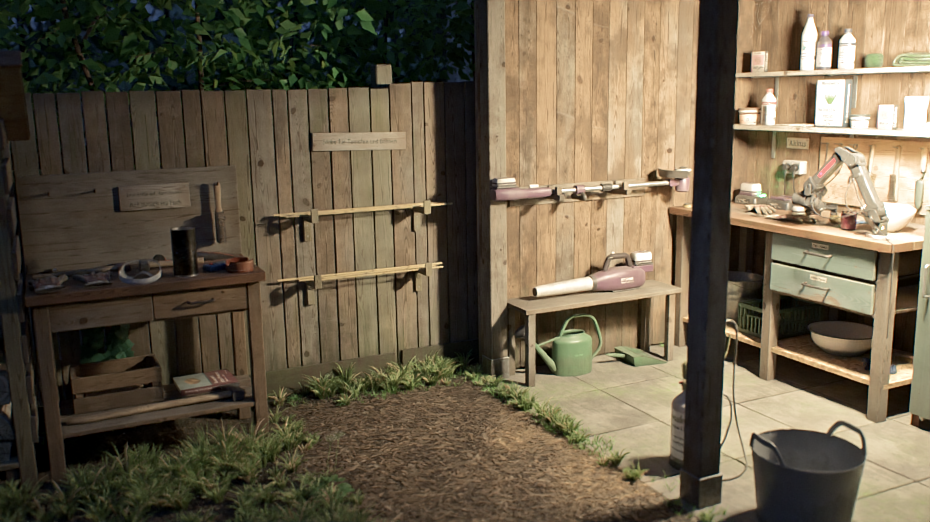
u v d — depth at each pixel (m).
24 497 3.222
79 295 3.370
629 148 4.941
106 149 3.908
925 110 4.168
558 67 4.650
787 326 4.932
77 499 3.298
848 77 4.629
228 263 3.729
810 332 4.791
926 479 3.424
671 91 5.006
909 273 4.024
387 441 3.883
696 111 3.012
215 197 3.965
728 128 2.977
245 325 4.320
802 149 4.957
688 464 3.240
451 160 4.669
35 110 3.757
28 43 9.661
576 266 4.912
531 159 4.669
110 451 3.829
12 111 3.431
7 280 3.286
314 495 3.245
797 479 2.899
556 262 4.848
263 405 3.803
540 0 4.537
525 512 3.208
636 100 4.908
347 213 4.458
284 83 4.696
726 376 4.675
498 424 4.061
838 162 4.038
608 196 4.904
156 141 3.996
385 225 4.561
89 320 3.434
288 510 3.153
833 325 4.609
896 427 3.940
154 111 3.971
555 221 4.801
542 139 4.679
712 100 2.935
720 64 2.917
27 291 3.383
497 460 3.662
